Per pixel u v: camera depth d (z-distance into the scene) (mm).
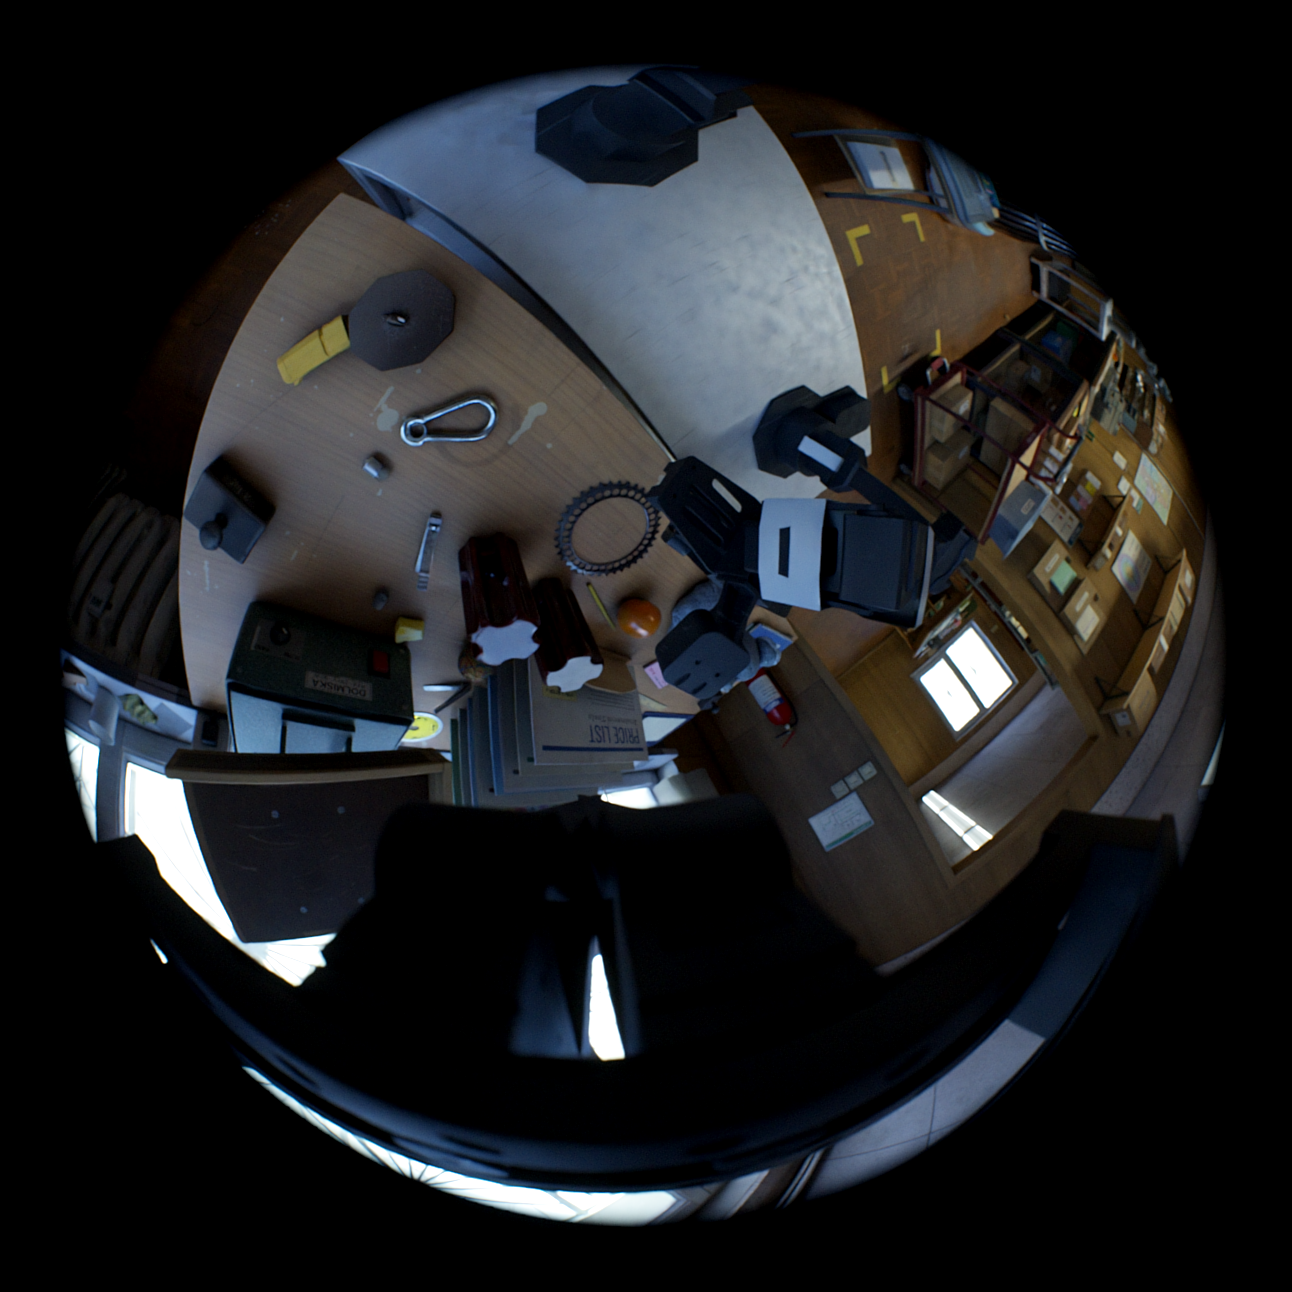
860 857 1508
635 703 734
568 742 532
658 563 570
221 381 81
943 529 273
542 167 113
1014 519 1077
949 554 312
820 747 1827
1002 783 2489
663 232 236
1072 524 1017
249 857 170
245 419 131
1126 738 589
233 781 156
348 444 226
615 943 52
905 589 143
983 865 1062
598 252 244
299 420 175
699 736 2237
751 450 603
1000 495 1022
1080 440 494
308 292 86
